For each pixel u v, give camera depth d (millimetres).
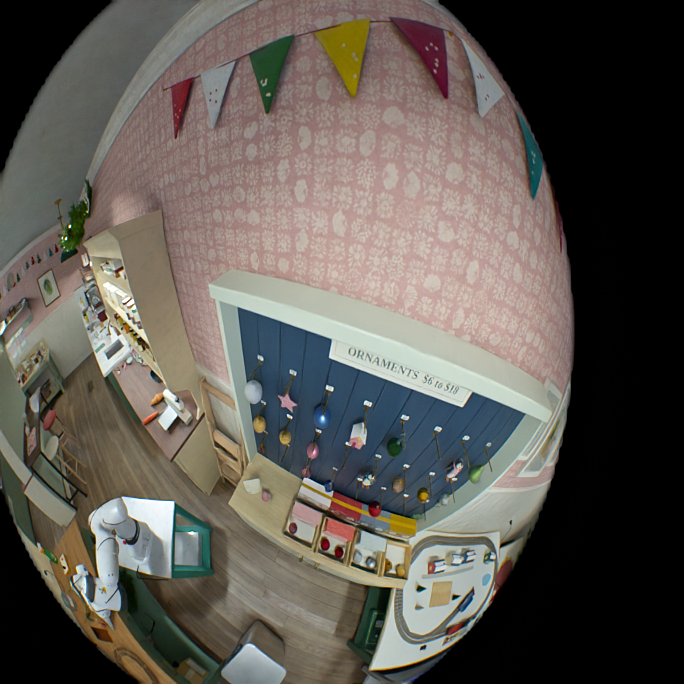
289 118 334
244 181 467
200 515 1410
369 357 458
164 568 546
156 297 788
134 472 1576
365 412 531
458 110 133
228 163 460
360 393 533
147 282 722
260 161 419
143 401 1338
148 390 1431
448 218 256
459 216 237
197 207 591
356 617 703
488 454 317
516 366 218
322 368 570
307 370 607
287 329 573
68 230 394
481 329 283
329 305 409
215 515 1432
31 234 916
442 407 390
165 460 1773
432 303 351
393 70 174
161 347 871
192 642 478
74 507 911
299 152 366
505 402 183
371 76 206
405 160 261
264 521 880
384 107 230
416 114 200
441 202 252
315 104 293
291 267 523
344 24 150
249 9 187
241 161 441
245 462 1212
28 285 1277
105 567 247
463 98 108
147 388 1446
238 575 1054
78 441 1585
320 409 597
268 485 1042
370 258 399
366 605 705
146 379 1524
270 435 968
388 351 324
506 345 236
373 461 644
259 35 234
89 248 1015
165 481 1595
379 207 337
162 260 774
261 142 392
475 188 187
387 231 350
